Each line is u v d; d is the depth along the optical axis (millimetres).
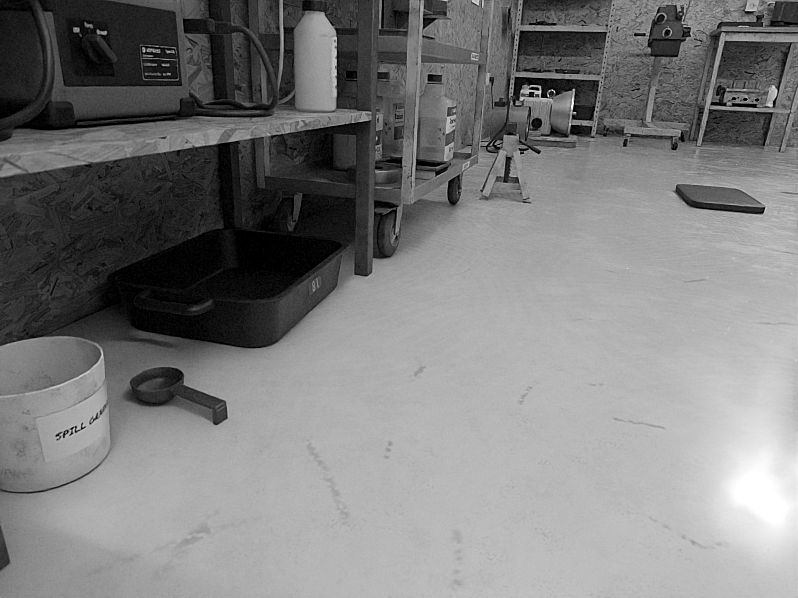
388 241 1490
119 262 1161
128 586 538
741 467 745
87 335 1028
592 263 1560
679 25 4427
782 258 1682
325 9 1102
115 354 965
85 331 1043
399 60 1961
